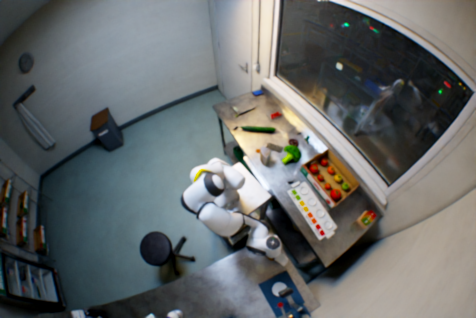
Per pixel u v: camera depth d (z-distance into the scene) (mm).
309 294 936
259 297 945
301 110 1601
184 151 2701
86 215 2069
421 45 500
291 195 1337
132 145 2792
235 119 1790
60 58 1469
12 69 895
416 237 722
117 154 2693
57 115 1980
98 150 2754
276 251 822
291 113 1772
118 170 2518
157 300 903
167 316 765
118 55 2059
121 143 2764
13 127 1380
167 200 2266
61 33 1235
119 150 2740
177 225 2084
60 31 1203
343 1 738
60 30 1193
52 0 778
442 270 312
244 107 1861
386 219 1139
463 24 215
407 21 480
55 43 1263
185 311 878
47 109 1780
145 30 2018
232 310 896
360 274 936
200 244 1964
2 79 804
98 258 1744
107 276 1628
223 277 1021
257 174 1507
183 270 1784
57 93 1766
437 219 638
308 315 583
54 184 2327
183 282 991
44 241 1553
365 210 1246
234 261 1081
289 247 1757
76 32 1392
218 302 925
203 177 769
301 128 1720
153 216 2137
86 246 1809
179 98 3271
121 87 2461
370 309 491
